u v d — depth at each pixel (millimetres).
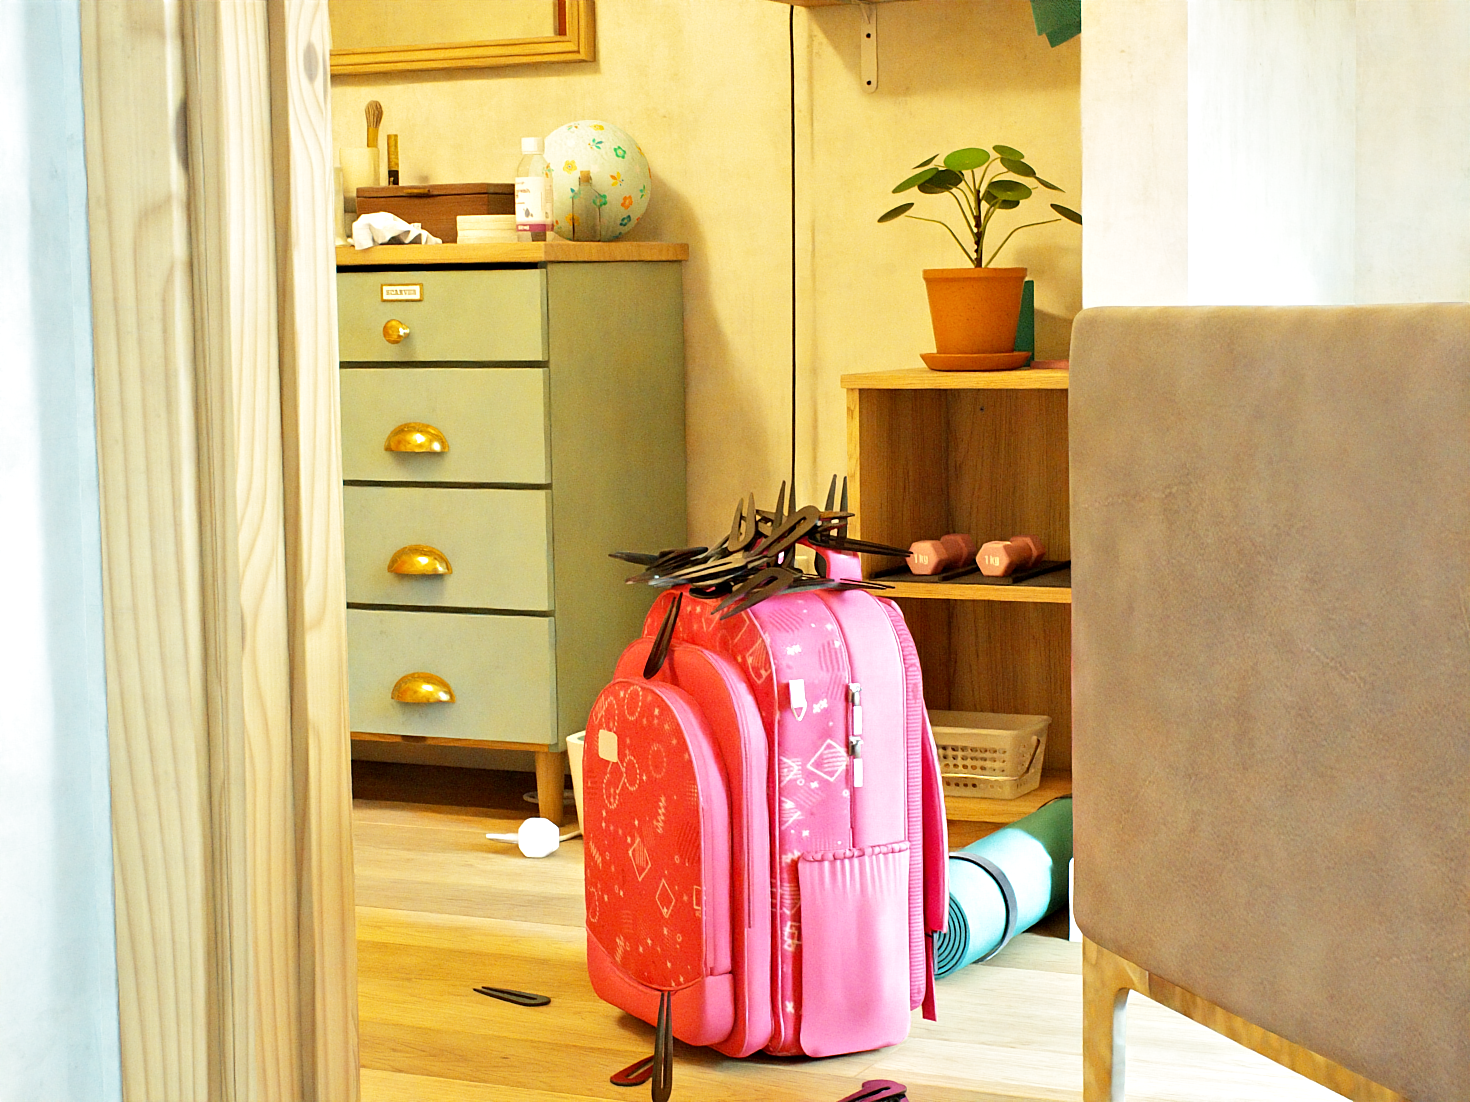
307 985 1575
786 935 2680
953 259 3985
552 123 4243
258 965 1541
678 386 4146
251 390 1520
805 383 4103
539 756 3888
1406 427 1506
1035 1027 2826
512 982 3043
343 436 3937
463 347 3839
